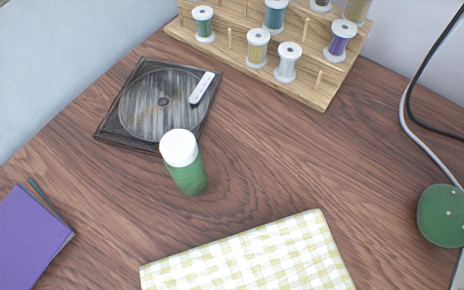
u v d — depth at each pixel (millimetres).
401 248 255
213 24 389
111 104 345
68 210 275
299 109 339
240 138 318
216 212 275
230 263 239
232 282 233
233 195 284
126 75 370
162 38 407
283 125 327
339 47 307
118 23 429
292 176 294
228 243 245
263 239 246
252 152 309
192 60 383
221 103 344
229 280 234
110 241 260
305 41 341
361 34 306
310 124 328
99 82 364
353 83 361
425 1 295
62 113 339
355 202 279
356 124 328
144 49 396
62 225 253
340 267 236
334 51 314
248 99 347
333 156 306
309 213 255
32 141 318
